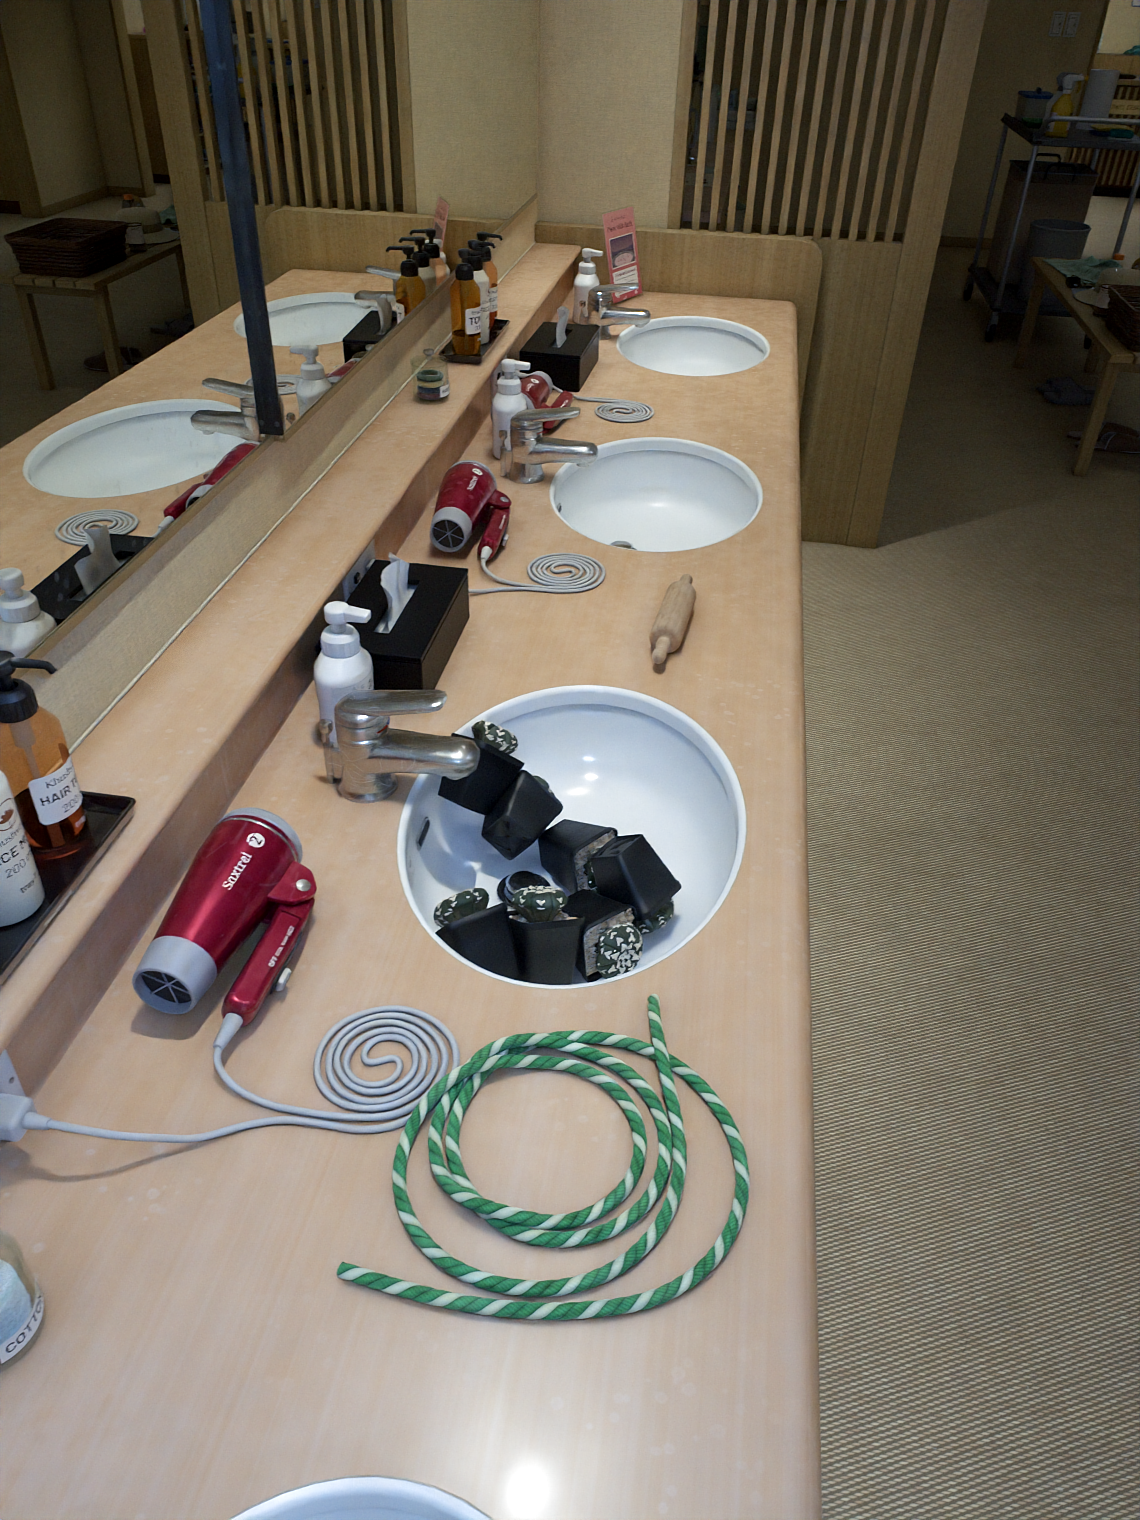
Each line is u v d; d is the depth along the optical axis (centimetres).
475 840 130.2
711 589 158.7
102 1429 67.1
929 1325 144.8
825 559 330.3
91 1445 66.3
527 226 286.4
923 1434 134.0
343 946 100.0
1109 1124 170.8
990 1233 155.6
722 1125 85.0
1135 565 332.6
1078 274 449.8
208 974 90.8
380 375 183.5
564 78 279.2
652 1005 93.6
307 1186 80.6
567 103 282.3
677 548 198.7
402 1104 86.2
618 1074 89.4
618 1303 73.1
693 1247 77.5
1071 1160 165.5
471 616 150.4
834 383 311.7
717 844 125.7
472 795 122.0
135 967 97.3
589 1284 74.3
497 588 156.1
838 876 215.6
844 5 642.7
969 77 265.1
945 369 490.0
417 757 113.4
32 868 85.7
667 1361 71.2
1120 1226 157.0
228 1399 68.6
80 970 91.2
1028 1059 180.6
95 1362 70.2
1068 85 469.9
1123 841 226.7
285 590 132.8
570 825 126.1
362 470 164.0
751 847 112.7
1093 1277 150.7
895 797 236.6
